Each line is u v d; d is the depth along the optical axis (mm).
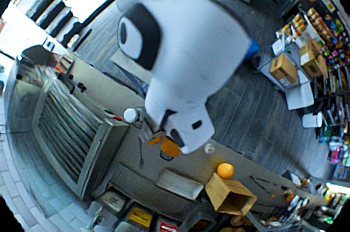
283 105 1510
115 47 1657
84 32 1682
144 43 109
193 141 162
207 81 109
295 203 327
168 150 439
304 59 756
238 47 82
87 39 1715
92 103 441
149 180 494
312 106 1507
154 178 496
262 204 418
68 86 475
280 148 1402
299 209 387
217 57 88
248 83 1560
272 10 1946
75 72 582
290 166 1337
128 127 533
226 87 1548
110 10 1840
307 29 766
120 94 557
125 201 418
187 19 80
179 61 102
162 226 356
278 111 1495
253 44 1320
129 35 116
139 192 479
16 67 201
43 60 561
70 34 1538
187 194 470
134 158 511
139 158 511
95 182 407
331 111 827
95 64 1615
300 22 763
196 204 458
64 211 228
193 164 507
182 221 424
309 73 773
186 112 154
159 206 458
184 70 105
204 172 501
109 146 411
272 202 447
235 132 1456
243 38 77
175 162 509
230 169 437
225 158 510
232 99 1523
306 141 1395
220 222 403
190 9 74
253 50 1303
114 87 563
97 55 1642
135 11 103
